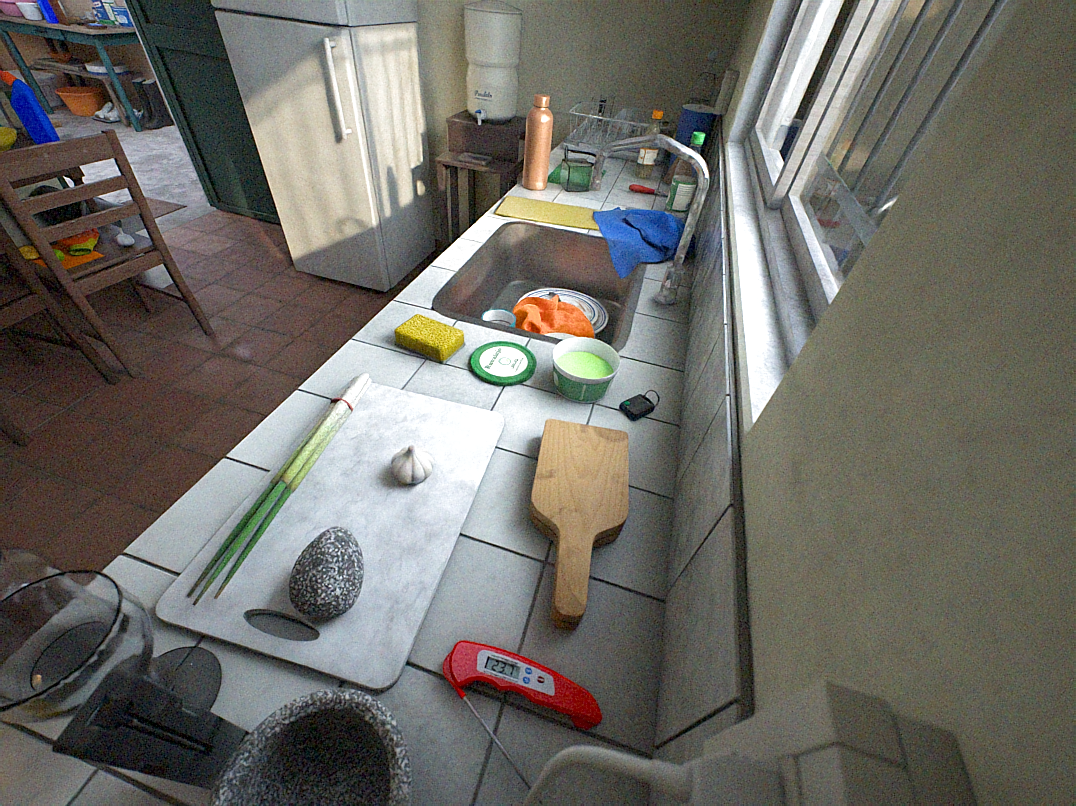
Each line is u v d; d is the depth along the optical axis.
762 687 0.263
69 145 1.480
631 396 0.739
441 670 0.428
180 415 1.794
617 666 0.443
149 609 0.446
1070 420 0.132
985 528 0.150
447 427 0.640
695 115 1.496
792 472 0.300
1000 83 0.202
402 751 0.309
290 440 0.614
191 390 1.898
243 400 1.882
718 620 0.327
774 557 0.293
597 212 1.260
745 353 0.506
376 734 0.332
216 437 1.729
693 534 0.454
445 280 0.963
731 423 0.441
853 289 0.285
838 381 0.273
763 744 0.172
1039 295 0.153
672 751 0.347
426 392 0.705
